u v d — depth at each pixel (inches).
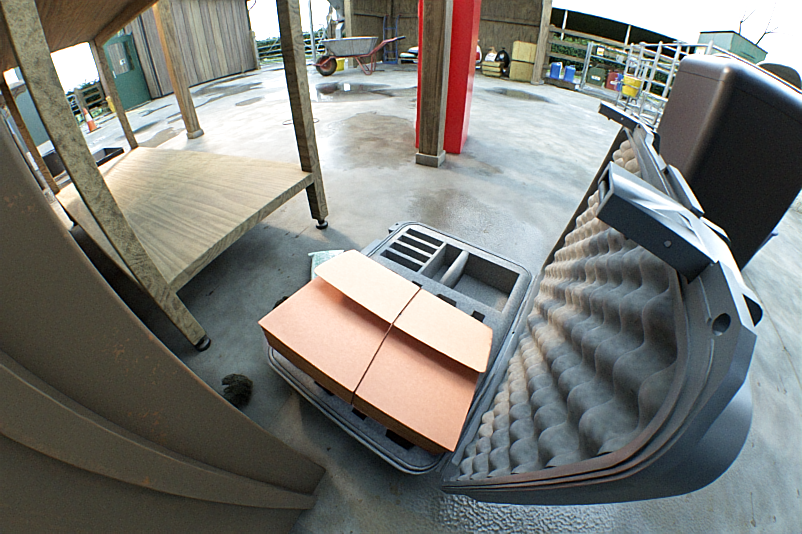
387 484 15.03
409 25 223.40
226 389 17.55
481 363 14.83
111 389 3.45
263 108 94.69
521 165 50.25
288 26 19.03
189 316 19.44
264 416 18.01
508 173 47.18
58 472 2.35
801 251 32.94
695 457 2.38
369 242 32.63
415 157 51.46
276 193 25.86
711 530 8.91
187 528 5.30
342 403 15.88
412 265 25.51
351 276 17.51
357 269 18.46
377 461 16.13
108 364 3.38
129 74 199.66
